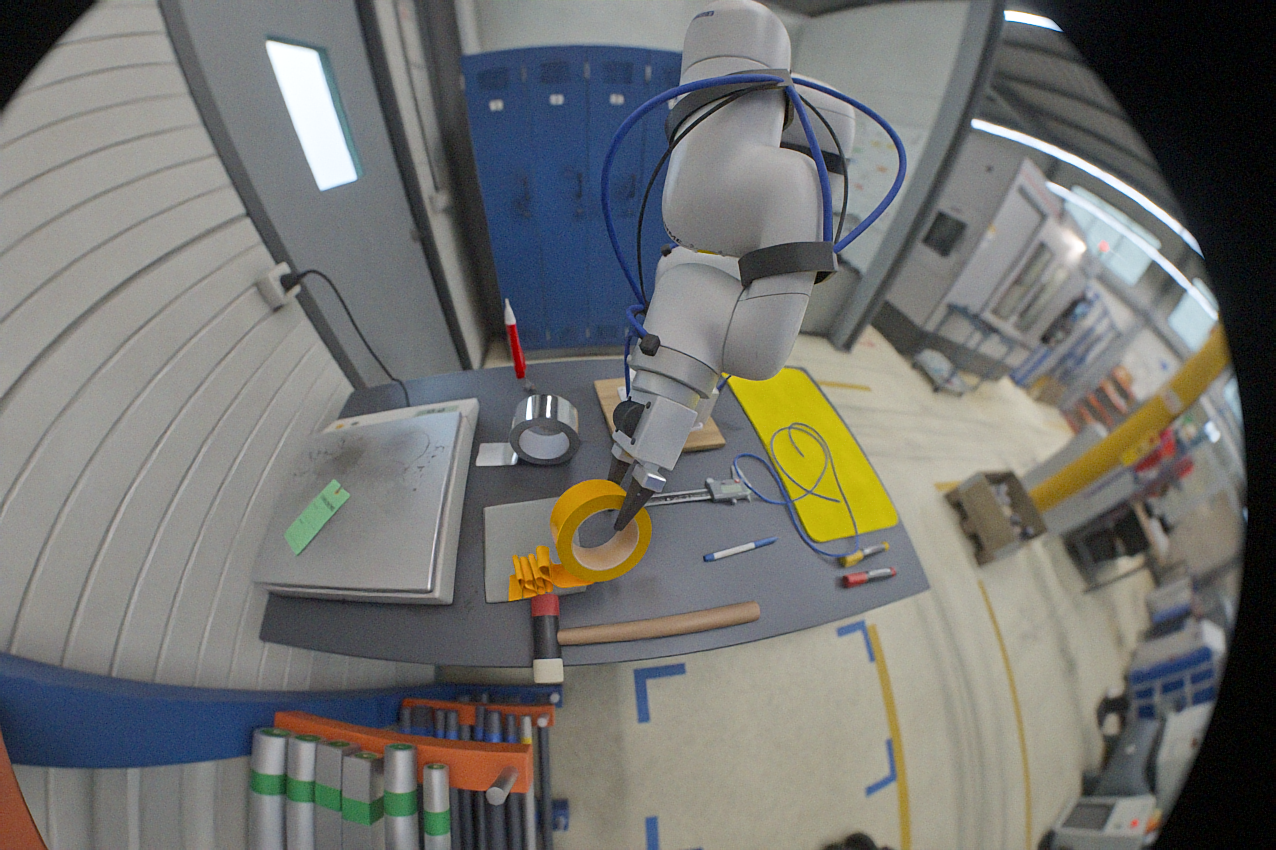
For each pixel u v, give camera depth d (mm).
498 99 731
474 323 1882
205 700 201
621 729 973
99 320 119
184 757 146
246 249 313
